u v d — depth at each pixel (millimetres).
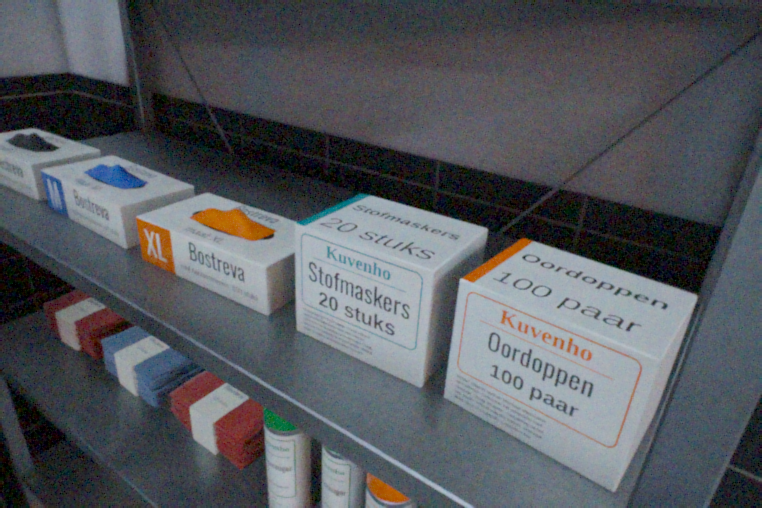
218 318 603
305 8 967
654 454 291
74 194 787
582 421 412
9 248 1536
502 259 483
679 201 712
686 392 269
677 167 700
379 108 945
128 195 754
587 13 701
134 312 623
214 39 1135
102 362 1104
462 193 895
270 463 746
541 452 448
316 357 548
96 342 1099
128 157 1128
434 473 423
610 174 752
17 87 1432
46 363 1092
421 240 511
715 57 637
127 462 879
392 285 487
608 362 382
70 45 1484
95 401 1001
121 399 1009
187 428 952
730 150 659
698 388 265
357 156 1001
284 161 1122
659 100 686
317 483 861
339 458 682
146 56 1260
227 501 822
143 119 1301
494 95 813
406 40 870
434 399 500
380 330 516
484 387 466
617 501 408
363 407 486
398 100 917
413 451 442
